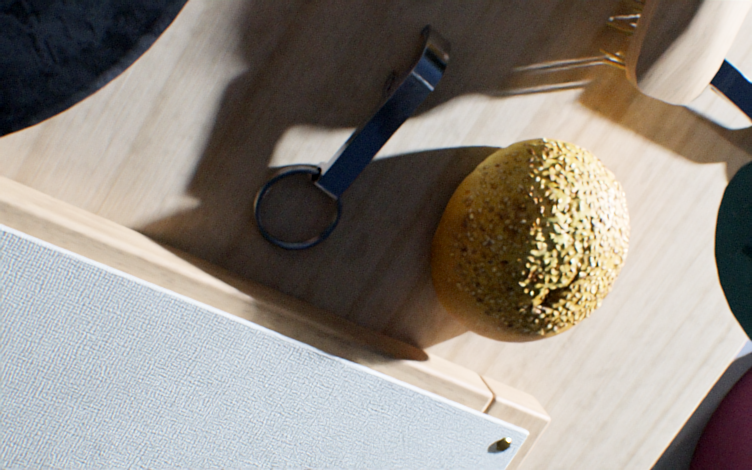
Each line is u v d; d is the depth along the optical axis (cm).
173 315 38.0
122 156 37.1
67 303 36.5
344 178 39.1
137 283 37.0
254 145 38.4
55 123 35.9
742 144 45.4
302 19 37.1
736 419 57.7
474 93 40.4
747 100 43.1
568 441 49.4
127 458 39.9
